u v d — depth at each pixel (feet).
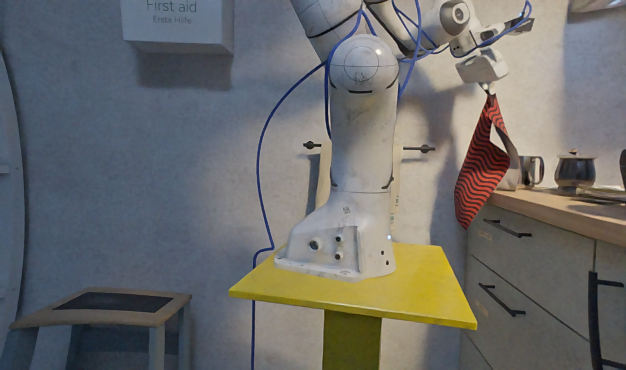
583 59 3.658
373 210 1.808
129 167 3.867
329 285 1.664
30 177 3.900
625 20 3.626
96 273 3.985
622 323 1.909
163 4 3.291
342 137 1.785
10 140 3.657
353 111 1.658
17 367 3.279
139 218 3.917
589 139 3.727
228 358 4.042
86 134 3.845
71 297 3.555
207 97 3.778
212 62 3.743
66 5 3.730
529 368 2.623
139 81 3.779
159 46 3.479
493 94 3.167
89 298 3.509
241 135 3.806
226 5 3.418
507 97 3.705
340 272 1.773
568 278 2.205
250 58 3.730
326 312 1.902
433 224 3.846
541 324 2.464
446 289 1.667
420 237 3.863
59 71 3.791
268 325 3.995
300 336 3.998
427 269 1.944
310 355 4.016
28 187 3.910
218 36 3.305
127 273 3.978
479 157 3.175
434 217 3.839
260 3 3.677
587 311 2.083
